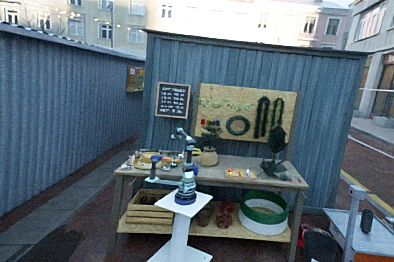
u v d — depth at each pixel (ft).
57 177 10.613
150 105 9.079
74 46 9.828
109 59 13.440
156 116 9.210
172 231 7.136
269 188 6.995
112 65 13.851
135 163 7.252
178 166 7.304
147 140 9.297
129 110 17.105
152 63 8.794
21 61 8.080
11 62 7.755
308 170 9.779
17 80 7.969
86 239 7.527
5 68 7.540
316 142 9.598
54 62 9.449
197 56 8.891
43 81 8.979
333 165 9.749
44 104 9.175
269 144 7.937
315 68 9.113
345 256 7.098
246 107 8.011
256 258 7.327
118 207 6.852
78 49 10.729
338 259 7.727
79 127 11.569
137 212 7.284
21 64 8.092
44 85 9.048
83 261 6.766
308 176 9.821
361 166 16.938
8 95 7.753
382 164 18.024
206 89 8.396
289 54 8.980
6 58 7.532
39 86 8.898
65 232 7.783
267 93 8.493
